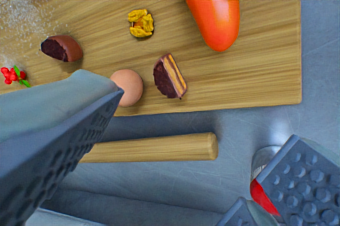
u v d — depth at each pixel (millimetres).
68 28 268
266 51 191
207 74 224
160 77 213
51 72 322
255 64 200
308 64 203
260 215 60
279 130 247
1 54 350
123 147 333
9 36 320
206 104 242
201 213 370
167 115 303
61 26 271
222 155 299
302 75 210
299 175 51
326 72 200
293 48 181
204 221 355
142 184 413
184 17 204
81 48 275
